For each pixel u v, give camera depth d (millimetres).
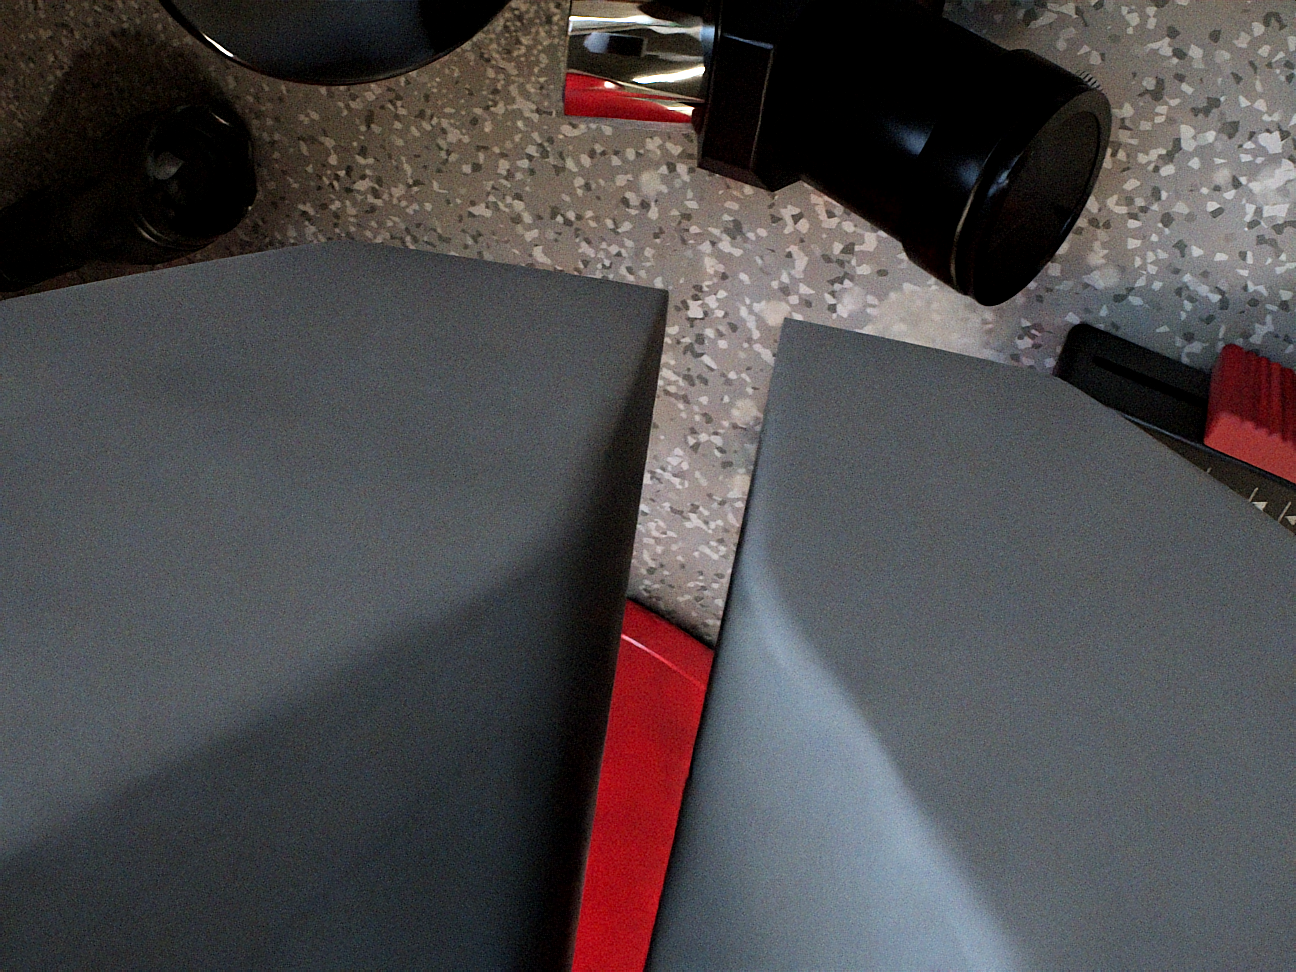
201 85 293
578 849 56
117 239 286
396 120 274
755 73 177
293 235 314
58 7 297
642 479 55
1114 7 188
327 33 193
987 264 171
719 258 260
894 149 169
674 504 315
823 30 175
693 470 304
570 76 185
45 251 320
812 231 245
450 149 273
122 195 274
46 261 325
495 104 259
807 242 247
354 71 198
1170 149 199
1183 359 224
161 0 176
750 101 180
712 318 271
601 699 53
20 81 324
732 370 278
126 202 274
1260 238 201
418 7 199
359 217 299
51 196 312
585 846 65
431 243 294
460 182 278
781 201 244
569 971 76
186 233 280
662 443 303
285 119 289
